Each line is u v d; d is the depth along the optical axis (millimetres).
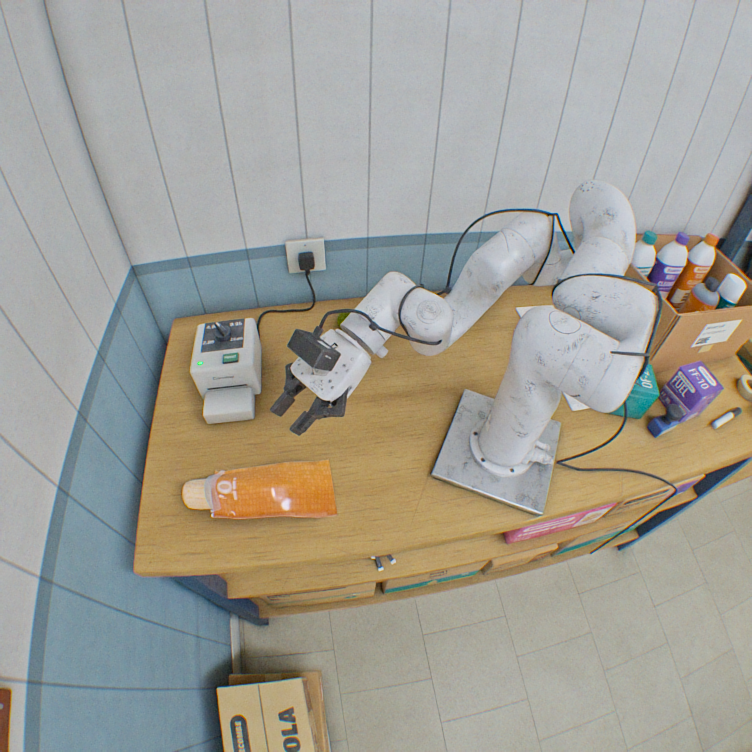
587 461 729
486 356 902
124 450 733
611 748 953
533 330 503
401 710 1098
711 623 1185
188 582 725
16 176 433
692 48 594
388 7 544
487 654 1210
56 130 520
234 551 620
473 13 561
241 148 701
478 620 1289
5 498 386
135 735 501
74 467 552
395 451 748
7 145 405
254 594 890
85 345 629
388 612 1315
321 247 888
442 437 767
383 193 824
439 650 1226
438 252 962
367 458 738
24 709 306
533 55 624
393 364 884
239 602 974
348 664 1197
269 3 514
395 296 657
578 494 685
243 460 730
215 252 864
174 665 731
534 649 1210
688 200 910
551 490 693
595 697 1078
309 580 918
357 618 1300
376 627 1280
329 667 1189
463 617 1298
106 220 721
